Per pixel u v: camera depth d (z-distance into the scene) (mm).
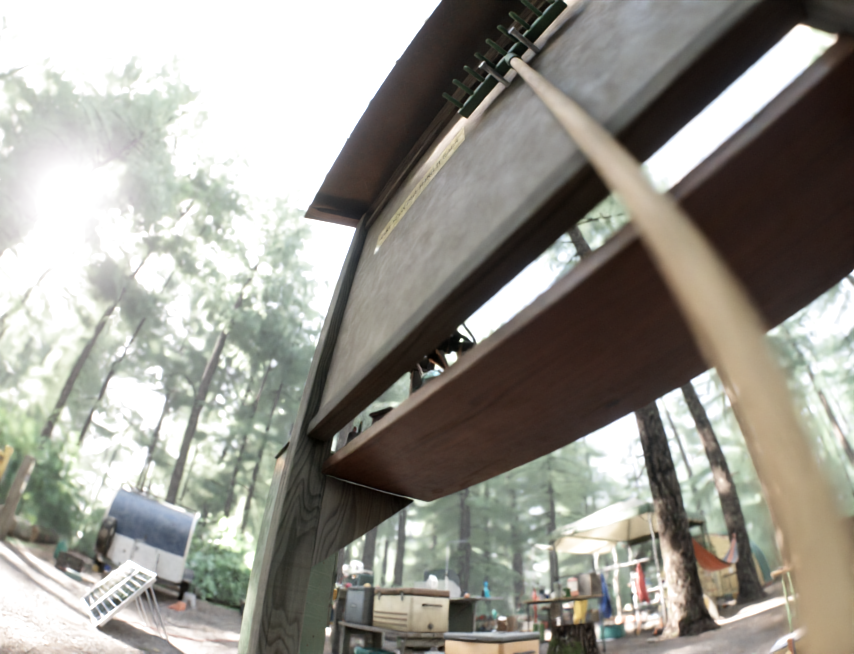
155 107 10879
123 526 4227
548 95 420
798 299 399
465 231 660
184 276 16765
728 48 255
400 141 1547
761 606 3417
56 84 10190
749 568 4989
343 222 1779
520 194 538
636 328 469
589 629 2325
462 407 634
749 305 419
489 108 886
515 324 494
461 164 865
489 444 741
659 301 429
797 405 94
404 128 1491
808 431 87
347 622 3373
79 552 7125
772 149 258
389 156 1604
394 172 1607
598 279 412
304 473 901
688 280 155
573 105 357
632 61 407
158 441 17585
